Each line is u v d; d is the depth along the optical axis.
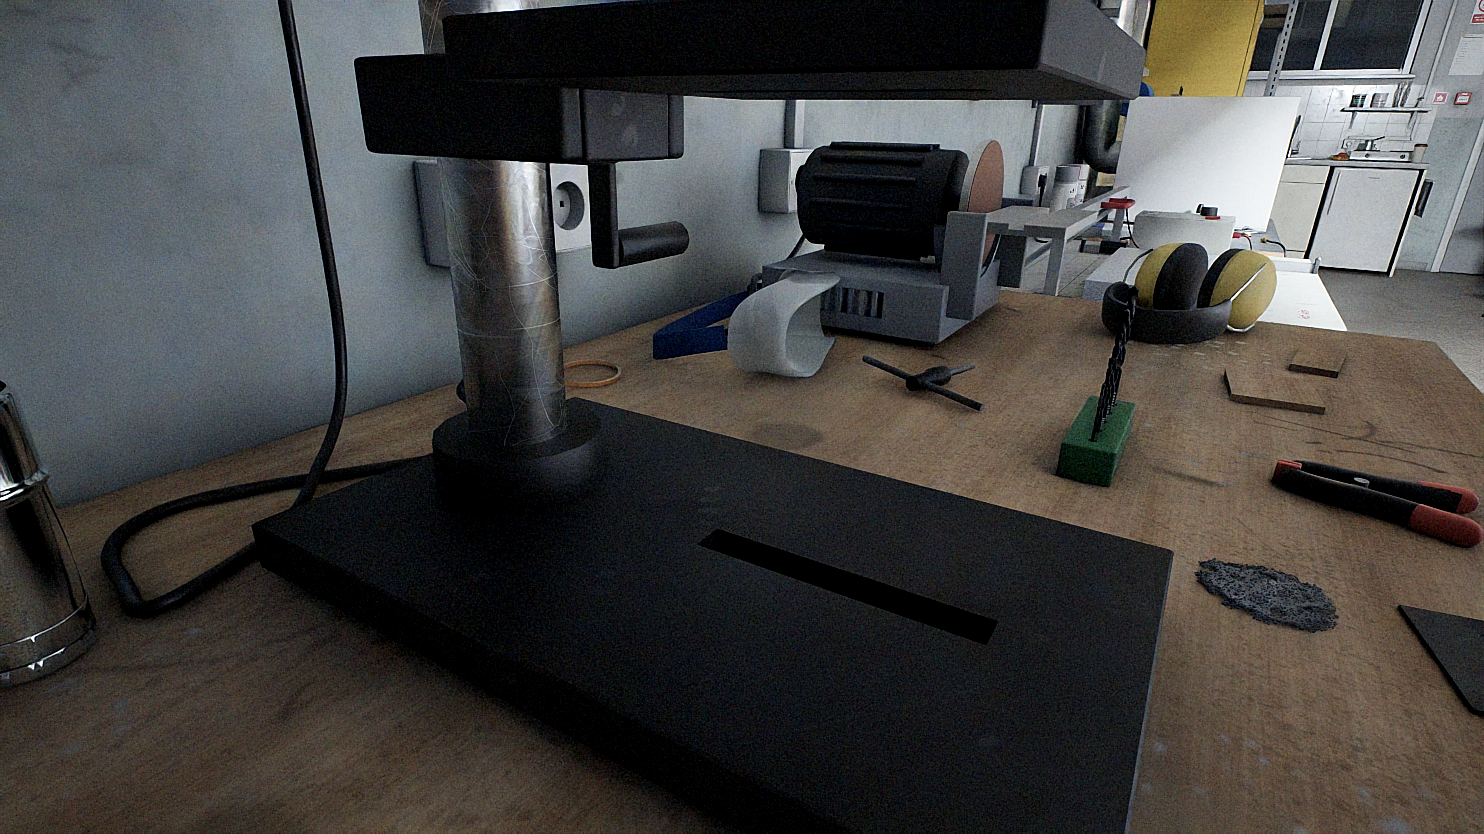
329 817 0.225
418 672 0.284
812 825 0.196
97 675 0.280
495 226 0.311
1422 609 0.330
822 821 0.194
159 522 0.385
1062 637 0.263
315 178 0.435
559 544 0.315
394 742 0.252
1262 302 0.768
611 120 0.272
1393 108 6.320
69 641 0.283
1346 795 0.239
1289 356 0.711
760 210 0.974
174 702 0.268
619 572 0.296
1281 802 0.236
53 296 0.395
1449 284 6.063
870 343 0.728
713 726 0.221
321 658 0.291
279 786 0.235
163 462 0.454
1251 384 0.610
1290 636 0.314
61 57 0.378
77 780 0.236
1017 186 2.144
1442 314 5.030
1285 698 0.280
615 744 0.232
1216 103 2.356
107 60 0.394
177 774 0.239
